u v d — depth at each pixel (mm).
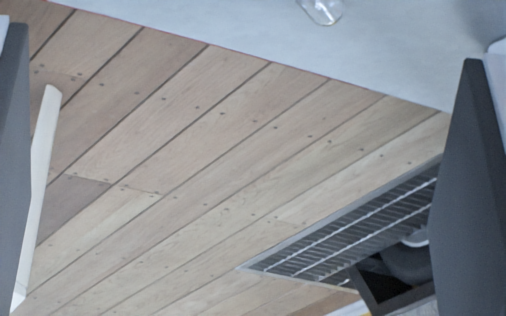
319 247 3680
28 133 135
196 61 2649
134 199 3385
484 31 516
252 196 3334
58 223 3574
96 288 4113
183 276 3967
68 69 2703
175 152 3090
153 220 3526
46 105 2763
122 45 2595
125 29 2531
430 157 3046
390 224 3494
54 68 2700
